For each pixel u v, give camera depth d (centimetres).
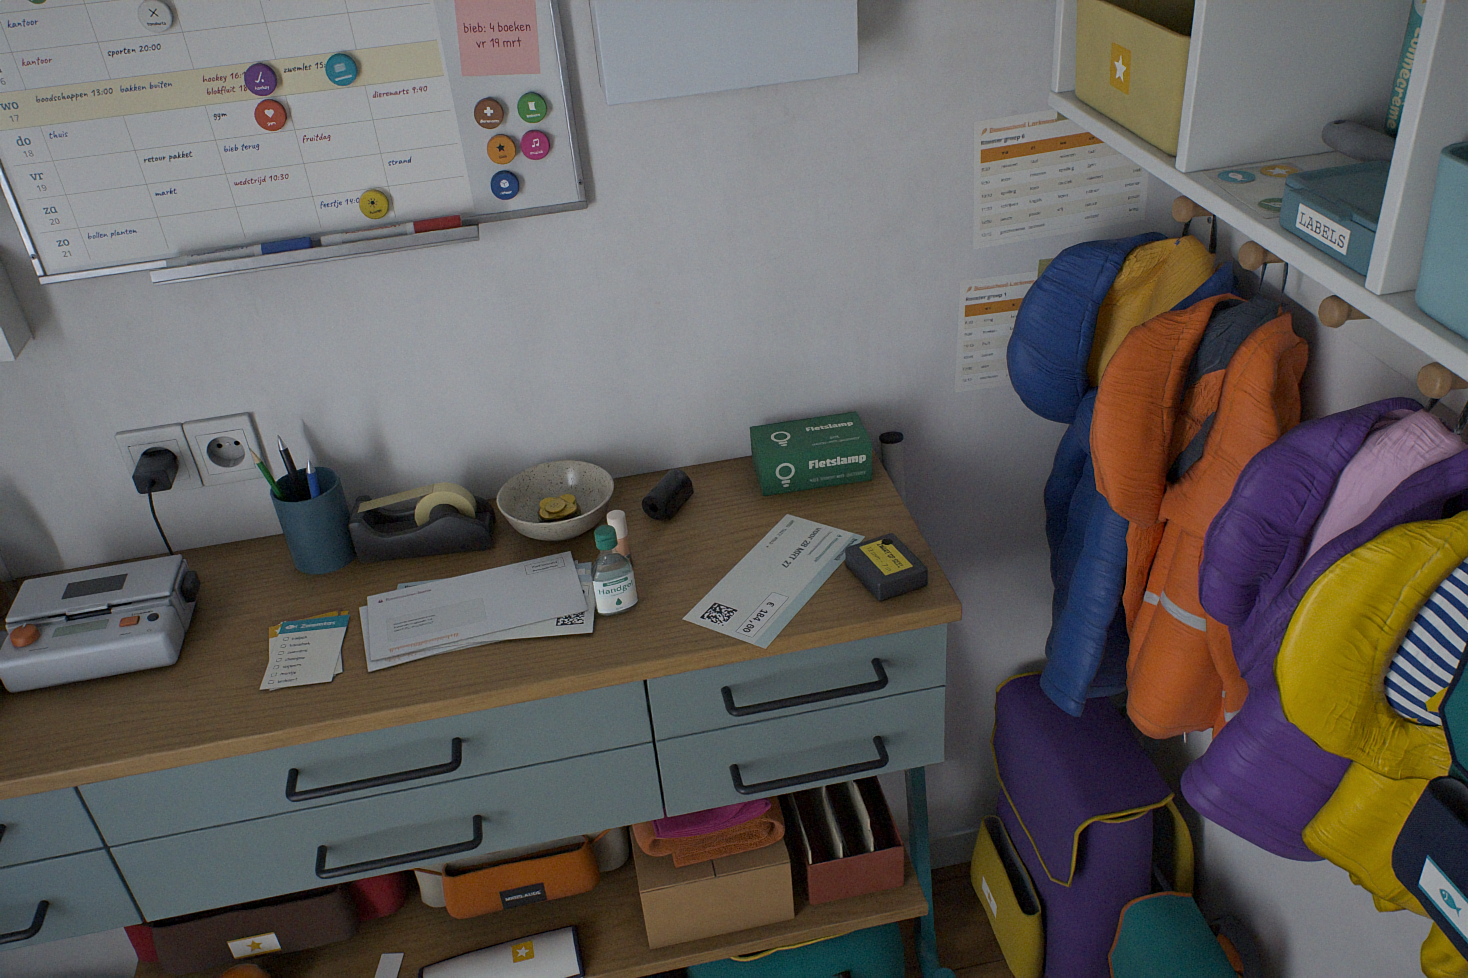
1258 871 156.3
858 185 136.1
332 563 136.9
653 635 123.9
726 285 139.3
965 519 163.4
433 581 134.1
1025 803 170.9
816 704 131.0
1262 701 113.2
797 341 144.8
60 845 121.4
